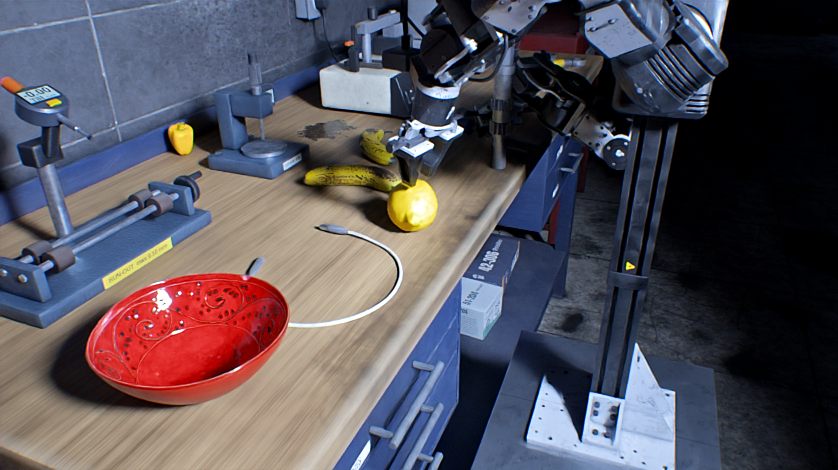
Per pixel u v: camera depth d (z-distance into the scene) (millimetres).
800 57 6098
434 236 913
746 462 1666
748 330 2184
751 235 2813
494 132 1108
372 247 885
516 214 1659
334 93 1449
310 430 575
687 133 4087
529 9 618
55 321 728
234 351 664
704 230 2861
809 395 1891
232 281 691
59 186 836
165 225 904
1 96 945
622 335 1043
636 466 1055
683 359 2047
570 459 1083
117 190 1075
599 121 1056
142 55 1178
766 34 7205
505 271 2026
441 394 1011
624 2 598
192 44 1293
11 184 983
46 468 543
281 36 1572
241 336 671
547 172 1590
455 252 870
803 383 1939
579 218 2984
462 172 1134
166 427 580
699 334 2166
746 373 1983
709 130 4137
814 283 2451
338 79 1429
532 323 1896
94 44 1078
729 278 2490
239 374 552
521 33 661
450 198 1033
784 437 1743
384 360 664
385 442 800
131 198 894
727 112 4508
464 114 908
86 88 1078
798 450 1701
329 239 908
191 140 1213
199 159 1206
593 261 2620
